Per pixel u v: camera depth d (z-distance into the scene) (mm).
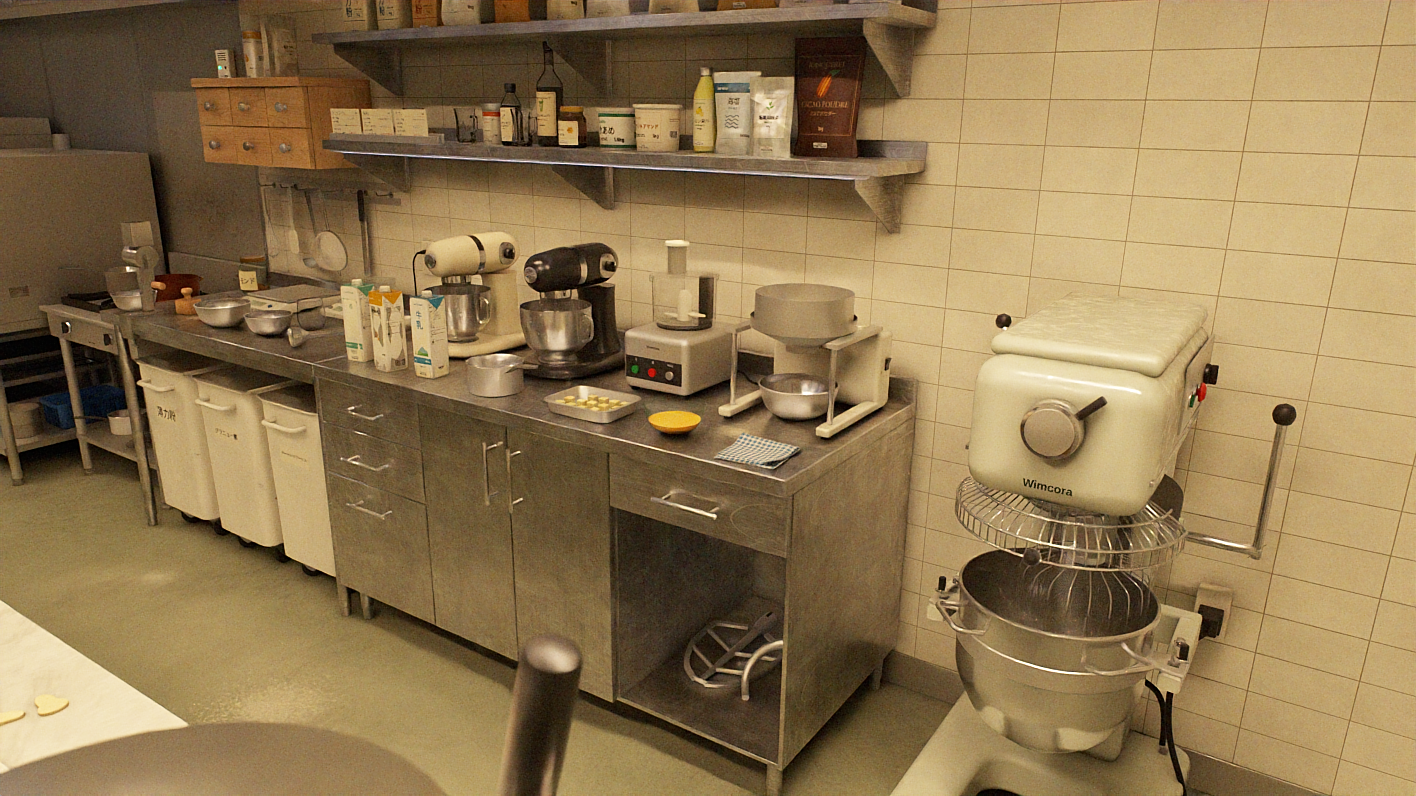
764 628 2673
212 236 4157
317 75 3506
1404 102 1773
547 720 435
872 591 2435
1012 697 1778
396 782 414
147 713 1149
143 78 4171
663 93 2683
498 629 2573
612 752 2406
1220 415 2077
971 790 2153
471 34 2658
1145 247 2081
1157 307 1944
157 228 4310
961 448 2435
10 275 3861
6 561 3363
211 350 3101
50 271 3979
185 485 3504
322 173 3626
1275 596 2101
